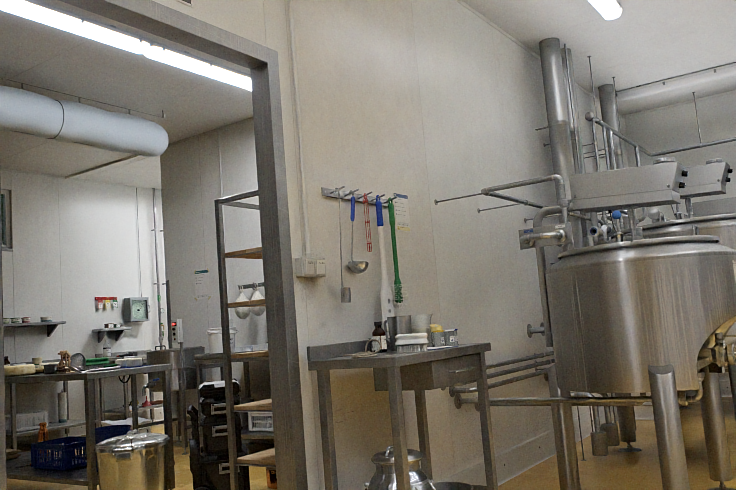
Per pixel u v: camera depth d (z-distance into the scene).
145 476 3.919
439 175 4.311
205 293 7.421
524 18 5.307
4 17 4.631
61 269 8.761
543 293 3.934
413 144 4.097
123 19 2.592
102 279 9.217
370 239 3.599
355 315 3.406
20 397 8.129
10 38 4.944
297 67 3.252
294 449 2.924
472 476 4.111
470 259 4.507
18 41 5.001
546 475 4.513
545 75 5.722
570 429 3.807
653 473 4.334
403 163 3.974
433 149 4.292
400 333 3.333
